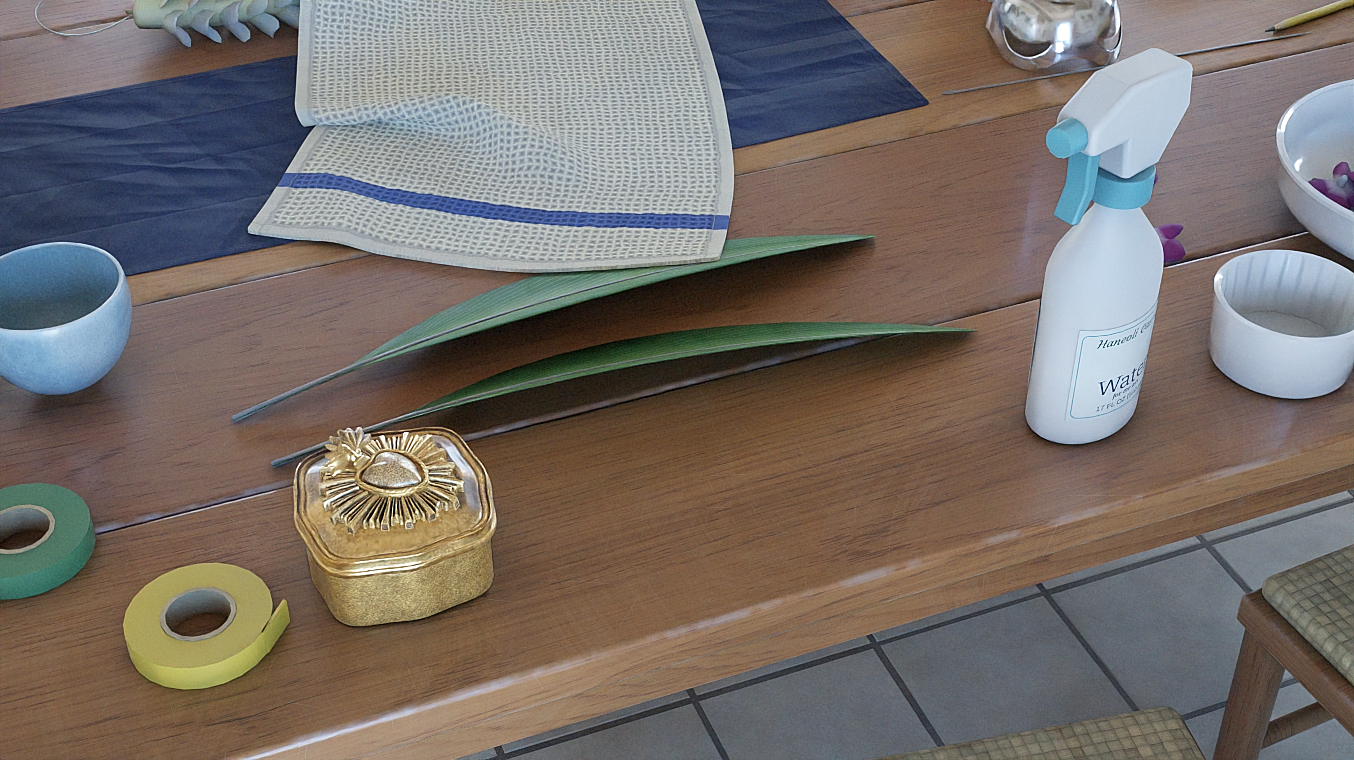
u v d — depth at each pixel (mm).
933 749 1256
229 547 977
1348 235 1143
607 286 1133
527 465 1028
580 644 923
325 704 893
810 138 1297
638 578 959
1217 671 1916
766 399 1073
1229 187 1248
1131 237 974
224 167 1267
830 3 1454
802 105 1331
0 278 1074
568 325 1128
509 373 1083
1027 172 1263
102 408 1067
